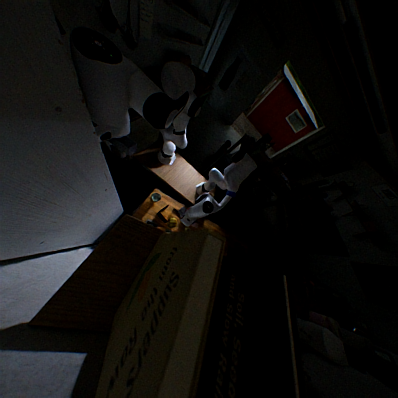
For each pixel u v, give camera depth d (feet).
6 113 0.384
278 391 0.249
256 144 8.442
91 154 0.817
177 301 0.266
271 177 8.124
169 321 0.248
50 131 0.521
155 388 0.182
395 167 8.702
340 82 8.205
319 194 13.103
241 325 0.371
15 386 0.328
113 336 0.452
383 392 1.157
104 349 0.519
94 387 0.388
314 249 10.662
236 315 0.399
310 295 5.102
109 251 0.714
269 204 10.536
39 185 0.636
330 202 11.835
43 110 0.457
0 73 0.330
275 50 9.054
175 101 1.068
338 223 10.415
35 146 0.509
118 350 0.352
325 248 10.119
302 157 14.988
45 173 0.622
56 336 0.495
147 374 0.211
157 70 4.699
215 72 11.167
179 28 4.561
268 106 19.081
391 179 9.355
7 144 0.431
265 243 9.557
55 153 0.601
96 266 0.659
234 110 13.205
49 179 0.664
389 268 7.272
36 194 0.654
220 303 0.472
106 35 2.792
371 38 4.078
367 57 5.361
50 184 0.690
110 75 0.655
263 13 7.967
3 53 0.315
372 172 10.614
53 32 0.362
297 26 7.977
